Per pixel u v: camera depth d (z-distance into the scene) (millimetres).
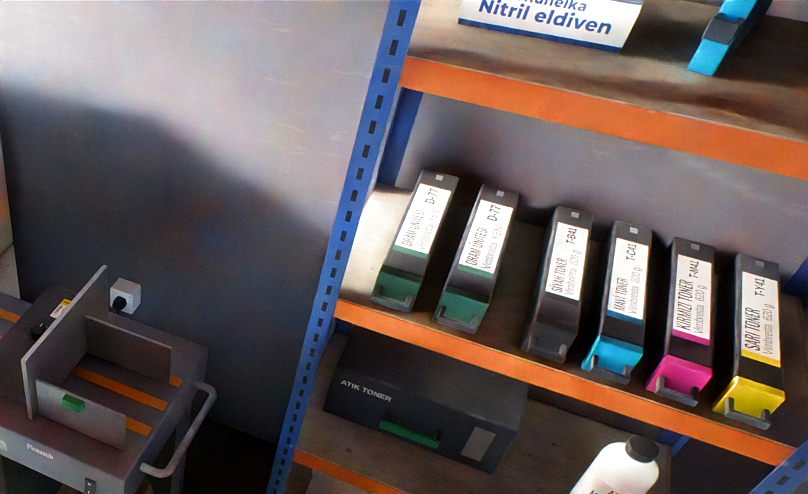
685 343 1148
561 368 1197
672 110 903
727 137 887
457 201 1523
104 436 1384
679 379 1129
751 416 1082
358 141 1103
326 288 1301
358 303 1299
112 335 1487
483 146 1430
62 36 1716
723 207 1304
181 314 2114
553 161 1387
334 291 1297
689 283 1244
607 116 932
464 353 1255
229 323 2047
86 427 1393
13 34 1776
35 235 2192
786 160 874
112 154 1865
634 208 1373
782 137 864
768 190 1256
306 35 1454
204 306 2051
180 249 1960
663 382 1128
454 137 1445
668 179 1317
